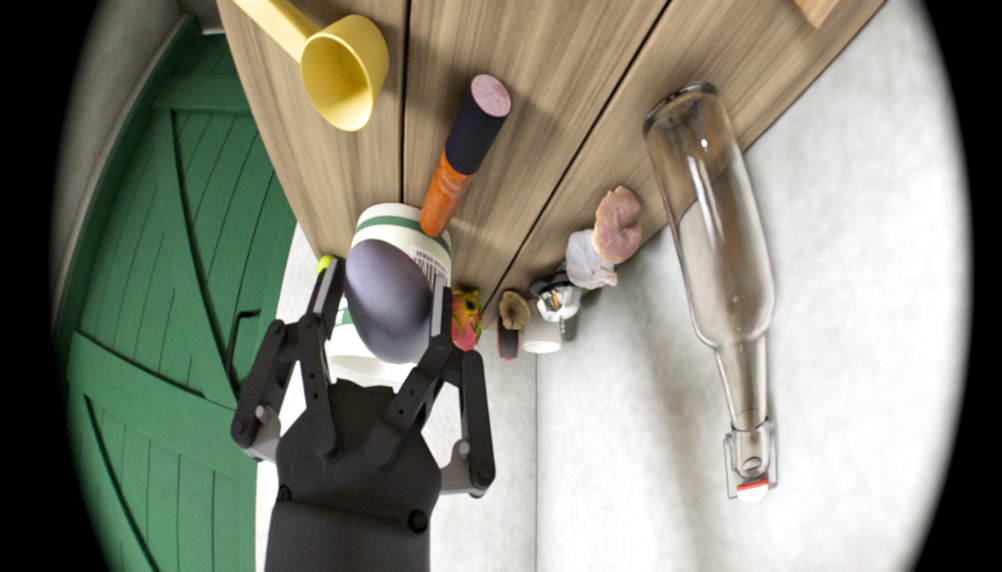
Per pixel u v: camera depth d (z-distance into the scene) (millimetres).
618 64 170
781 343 175
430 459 126
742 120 186
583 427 452
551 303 389
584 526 400
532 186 273
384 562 80
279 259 543
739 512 181
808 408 143
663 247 329
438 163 227
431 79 183
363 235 278
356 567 73
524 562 521
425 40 160
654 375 320
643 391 334
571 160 254
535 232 334
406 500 111
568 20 151
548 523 511
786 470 150
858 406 104
